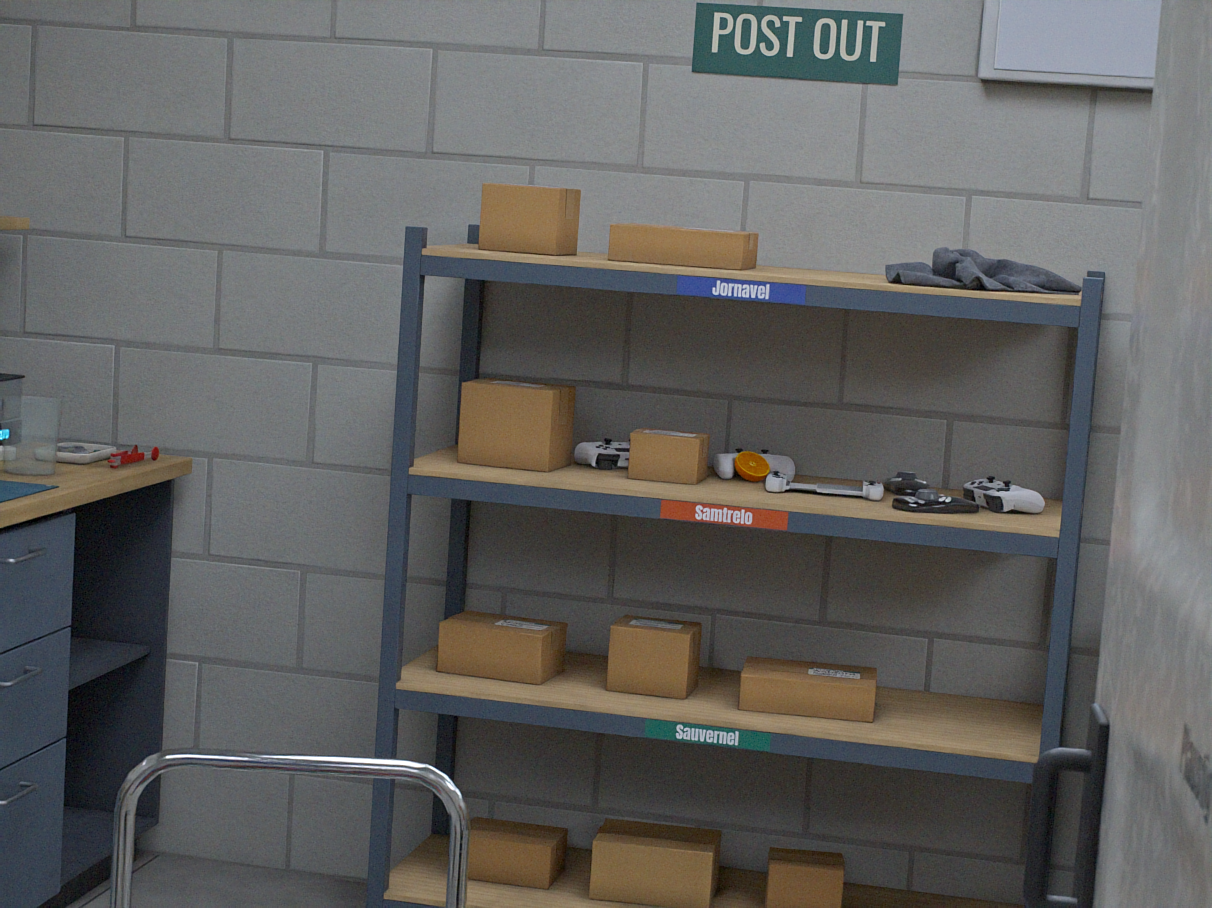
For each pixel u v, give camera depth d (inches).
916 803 195.25
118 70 203.15
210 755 112.42
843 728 178.65
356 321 201.03
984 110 188.39
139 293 204.85
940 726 181.54
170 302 204.35
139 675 205.14
